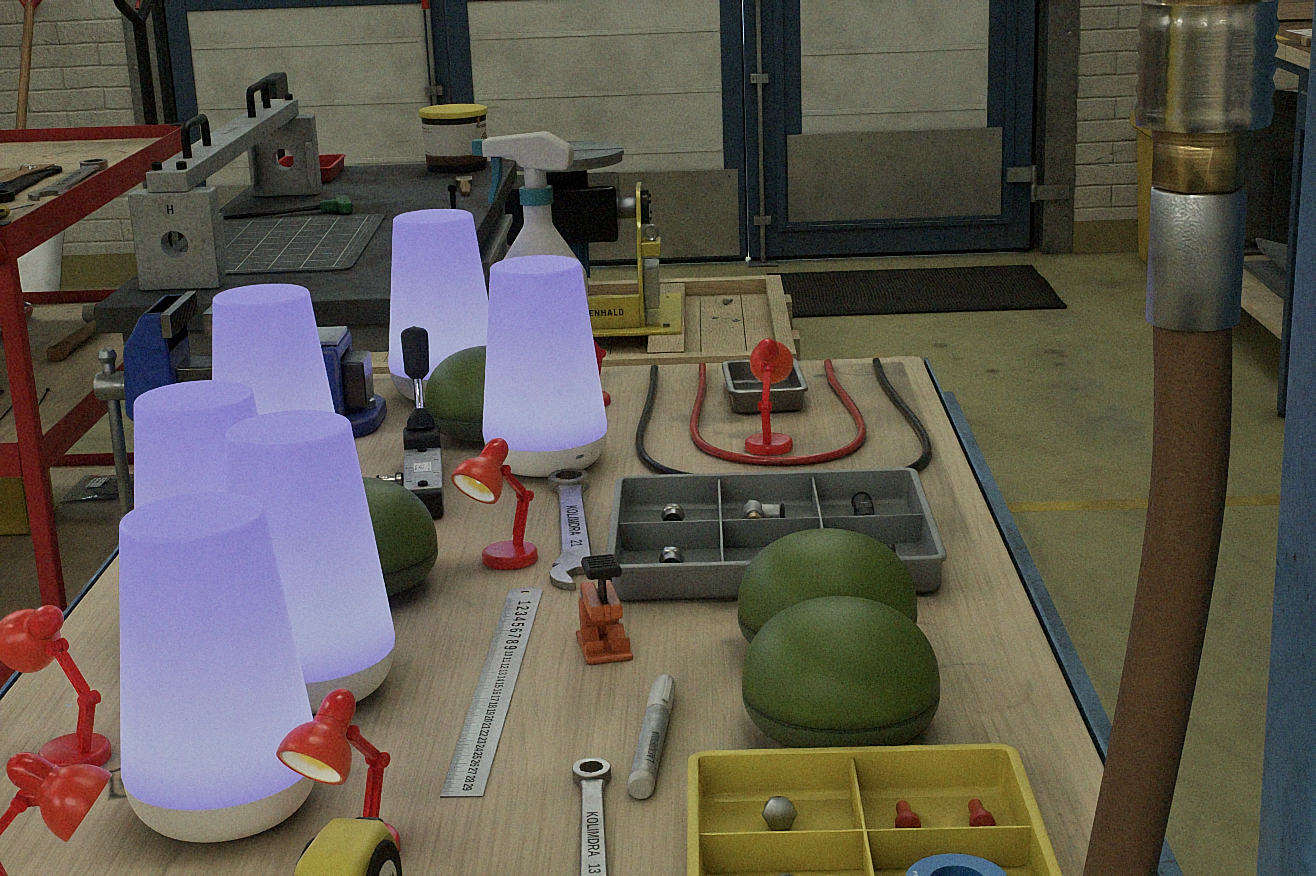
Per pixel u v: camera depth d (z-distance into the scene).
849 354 5.348
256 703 1.031
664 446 1.719
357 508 1.189
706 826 1.047
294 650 1.062
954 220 6.471
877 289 6.070
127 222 6.536
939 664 1.247
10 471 2.876
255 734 1.033
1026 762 1.113
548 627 1.332
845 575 1.212
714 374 1.944
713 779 1.076
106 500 3.754
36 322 3.717
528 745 1.158
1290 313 4.544
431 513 1.553
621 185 6.461
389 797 1.102
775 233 6.503
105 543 3.517
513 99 6.388
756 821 1.052
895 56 6.320
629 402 1.859
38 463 2.870
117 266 6.582
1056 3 6.244
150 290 2.796
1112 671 3.284
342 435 1.176
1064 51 6.291
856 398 1.842
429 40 6.304
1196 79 0.363
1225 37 0.360
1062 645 1.366
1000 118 6.374
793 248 6.518
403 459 1.713
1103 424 4.633
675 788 1.098
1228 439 0.392
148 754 1.032
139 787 1.041
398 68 6.364
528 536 1.509
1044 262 6.375
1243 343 5.295
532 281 1.588
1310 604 0.398
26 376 2.829
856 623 1.115
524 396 1.609
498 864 1.024
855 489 1.544
